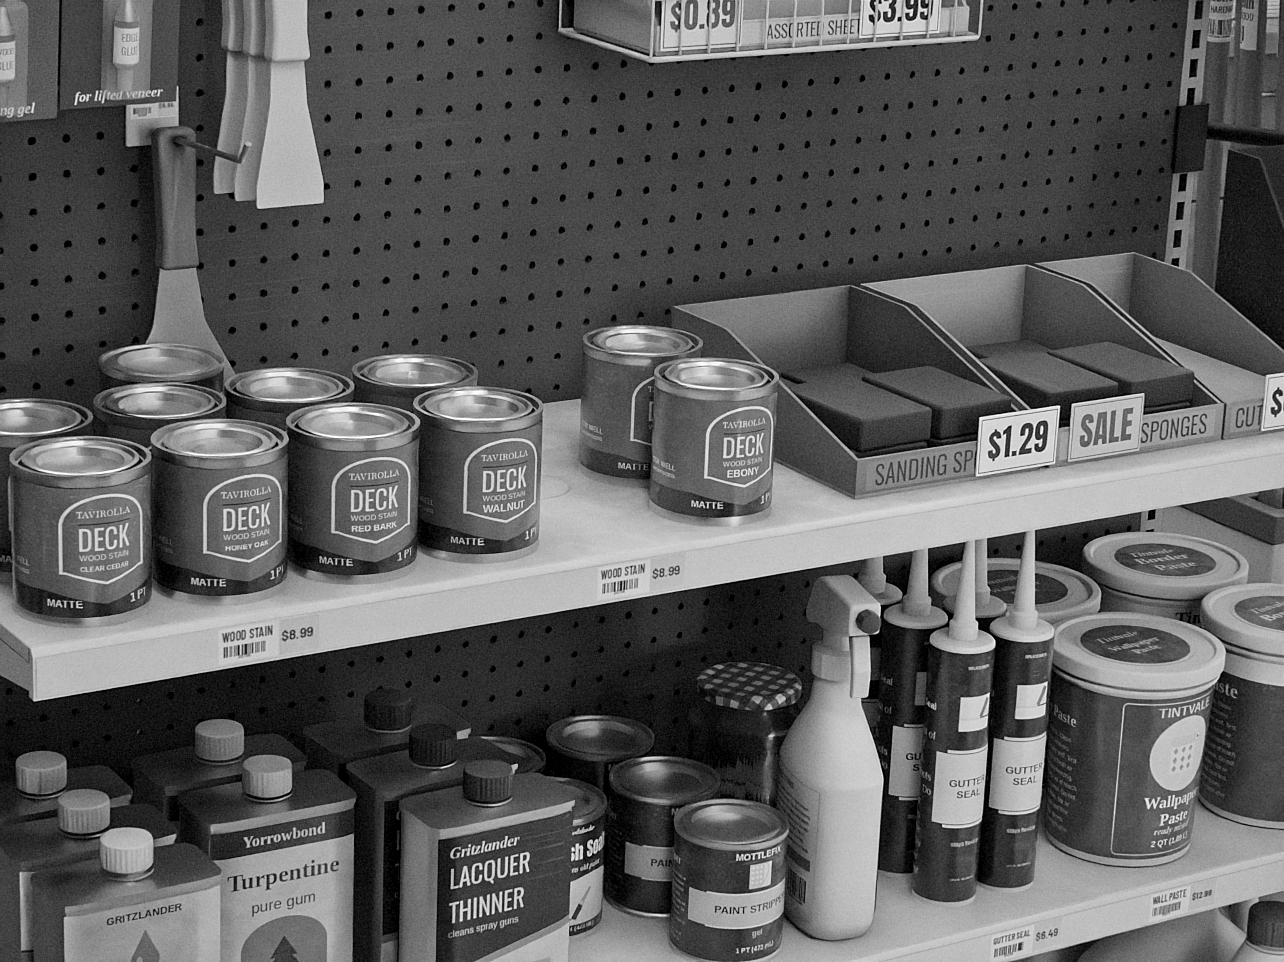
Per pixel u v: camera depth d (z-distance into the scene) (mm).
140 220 2265
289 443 2066
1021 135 2676
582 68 2427
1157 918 2534
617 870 2432
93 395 2284
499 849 2198
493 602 2104
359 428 2089
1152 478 2395
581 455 2317
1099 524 2851
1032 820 2488
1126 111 2731
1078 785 2546
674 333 2329
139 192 2259
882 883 2506
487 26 2372
